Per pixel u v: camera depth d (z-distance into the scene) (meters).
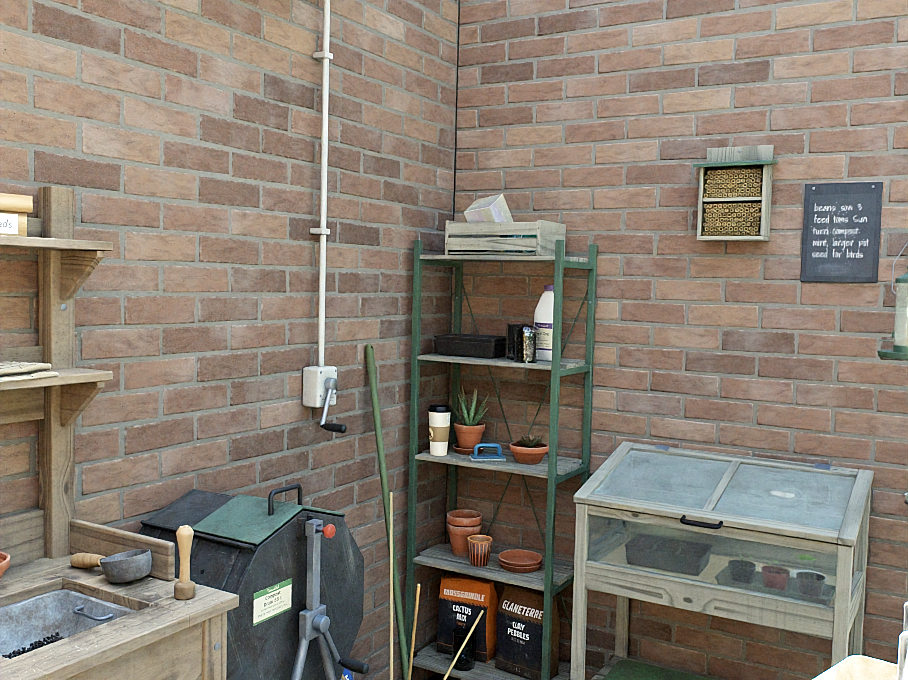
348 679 2.655
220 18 2.234
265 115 2.391
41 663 1.347
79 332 1.934
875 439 2.589
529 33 3.091
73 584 1.713
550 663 2.945
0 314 1.773
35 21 1.804
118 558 1.747
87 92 1.917
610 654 3.031
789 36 2.659
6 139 1.765
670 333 2.882
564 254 3.008
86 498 1.973
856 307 2.600
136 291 2.060
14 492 1.820
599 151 2.978
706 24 2.783
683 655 2.903
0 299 1.771
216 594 1.658
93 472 1.981
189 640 1.593
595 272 2.975
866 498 2.406
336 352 2.714
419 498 3.172
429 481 3.231
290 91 2.472
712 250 2.802
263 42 2.374
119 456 2.043
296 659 1.969
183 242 2.170
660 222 2.883
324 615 2.024
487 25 3.171
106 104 1.961
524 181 3.122
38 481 1.866
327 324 2.669
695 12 2.797
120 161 2.002
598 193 2.985
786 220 2.685
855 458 2.617
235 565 1.883
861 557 2.558
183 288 2.177
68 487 1.858
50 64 1.839
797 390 2.690
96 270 1.962
